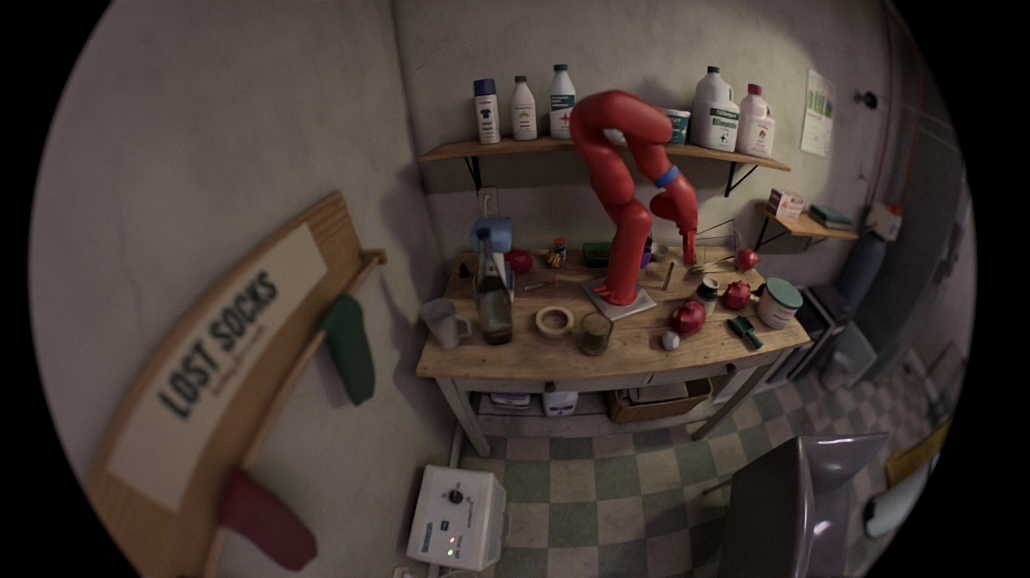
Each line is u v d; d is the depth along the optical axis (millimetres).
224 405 209
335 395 473
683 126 632
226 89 203
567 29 632
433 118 847
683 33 561
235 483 152
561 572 673
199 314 198
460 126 861
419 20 634
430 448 920
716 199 898
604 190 608
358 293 597
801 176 732
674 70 650
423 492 661
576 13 594
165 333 151
